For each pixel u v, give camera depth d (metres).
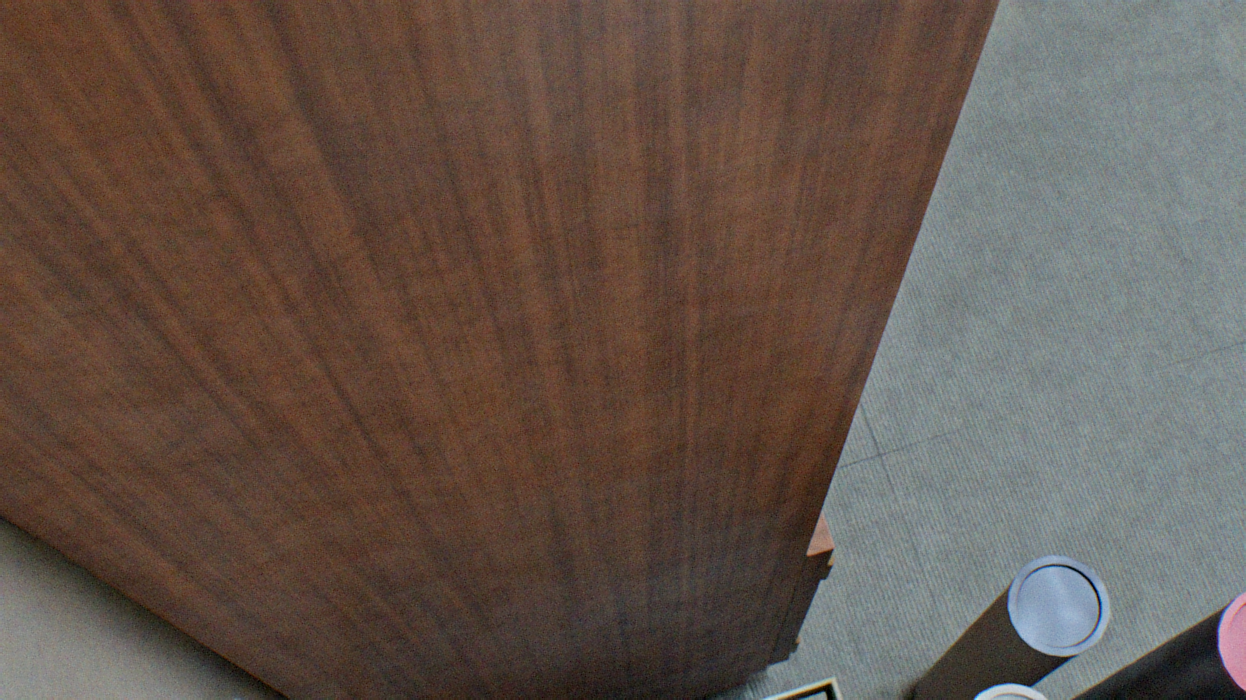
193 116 0.371
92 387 0.489
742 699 1.567
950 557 1.604
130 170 0.384
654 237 0.514
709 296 0.577
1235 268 1.687
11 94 0.342
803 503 0.925
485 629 0.978
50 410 0.496
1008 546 1.606
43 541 0.602
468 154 0.427
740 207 0.513
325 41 0.359
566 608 0.993
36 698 0.579
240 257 0.441
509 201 0.459
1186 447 1.632
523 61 0.392
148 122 0.368
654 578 0.991
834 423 0.786
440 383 0.575
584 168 0.455
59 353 0.462
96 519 0.596
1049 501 1.618
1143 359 1.660
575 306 0.547
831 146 0.491
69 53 0.335
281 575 0.738
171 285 0.444
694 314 0.589
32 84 0.341
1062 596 1.126
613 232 0.501
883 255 0.592
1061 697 1.562
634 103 0.429
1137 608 1.585
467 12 0.366
